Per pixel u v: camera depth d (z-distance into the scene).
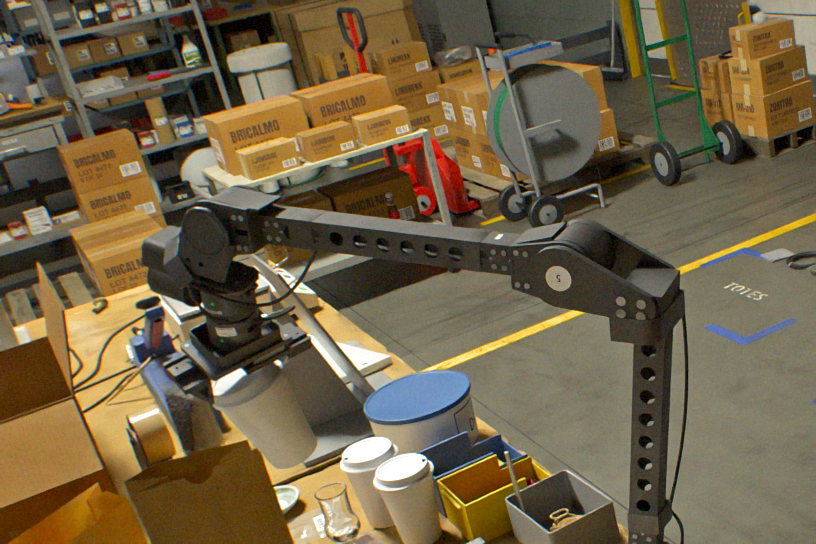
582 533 1.614
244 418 1.337
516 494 1.678
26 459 1.818
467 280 5.526
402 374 2.361
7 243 6.979
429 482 1.709
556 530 1.587
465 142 6.969
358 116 5.361
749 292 4.761
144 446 1.992
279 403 1.348
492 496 1.704
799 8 7.470
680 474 3.522
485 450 1.930
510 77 5.936
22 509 1.894
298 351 1.359
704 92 6.824
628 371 4.266
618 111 8.351
